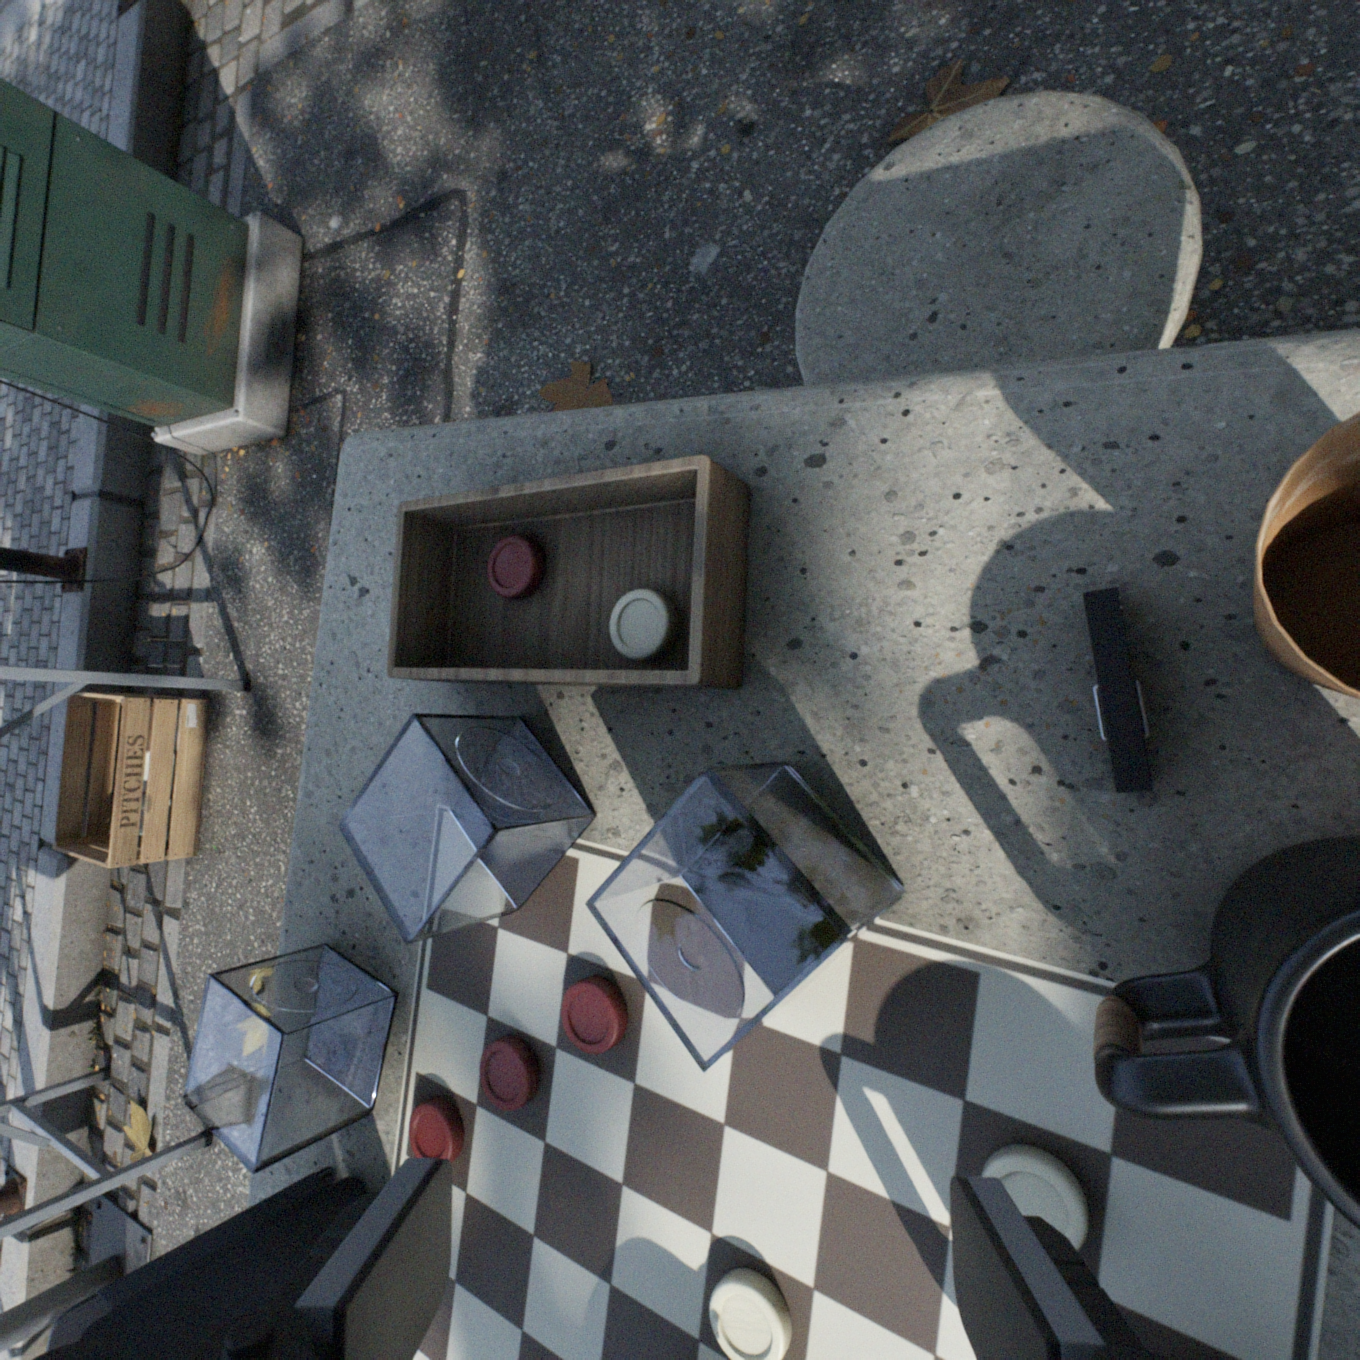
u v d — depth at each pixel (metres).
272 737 1.789
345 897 0.495
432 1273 0.120
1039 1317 0.091
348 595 0.515
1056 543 0.295
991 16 1.048
